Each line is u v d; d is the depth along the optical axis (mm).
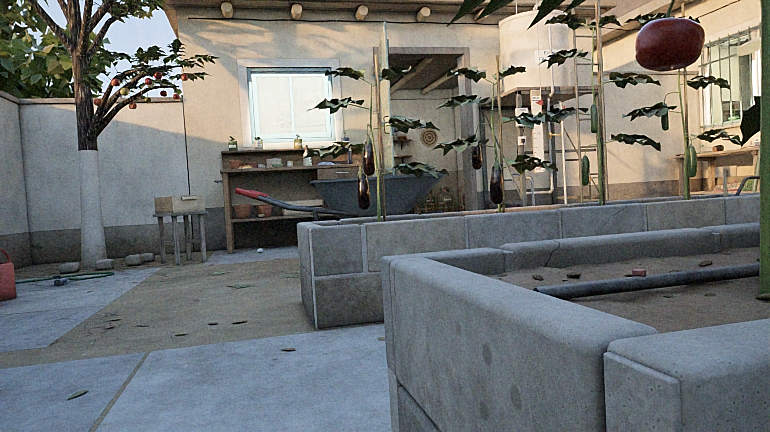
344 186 3229
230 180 5675
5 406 1293
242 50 5672
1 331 2171
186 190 5574
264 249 5403
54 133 5272
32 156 5231
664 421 259
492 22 6335
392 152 4984
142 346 1794
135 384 1398
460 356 510
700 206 2227
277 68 5772
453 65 8740
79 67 4573
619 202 2758
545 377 358
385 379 1321
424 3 5893
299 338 1770
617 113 6763
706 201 2234
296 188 5840
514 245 836
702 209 2230
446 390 556
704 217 2233
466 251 822
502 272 813
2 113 4844
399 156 10203
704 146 7016
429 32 6155
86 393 1352
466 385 500
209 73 5600
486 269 807
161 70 4378
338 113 5922
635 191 6853
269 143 5761
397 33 6066
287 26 5776
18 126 5164
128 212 5447
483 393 462
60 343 1909
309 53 5839
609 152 6750
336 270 1878
